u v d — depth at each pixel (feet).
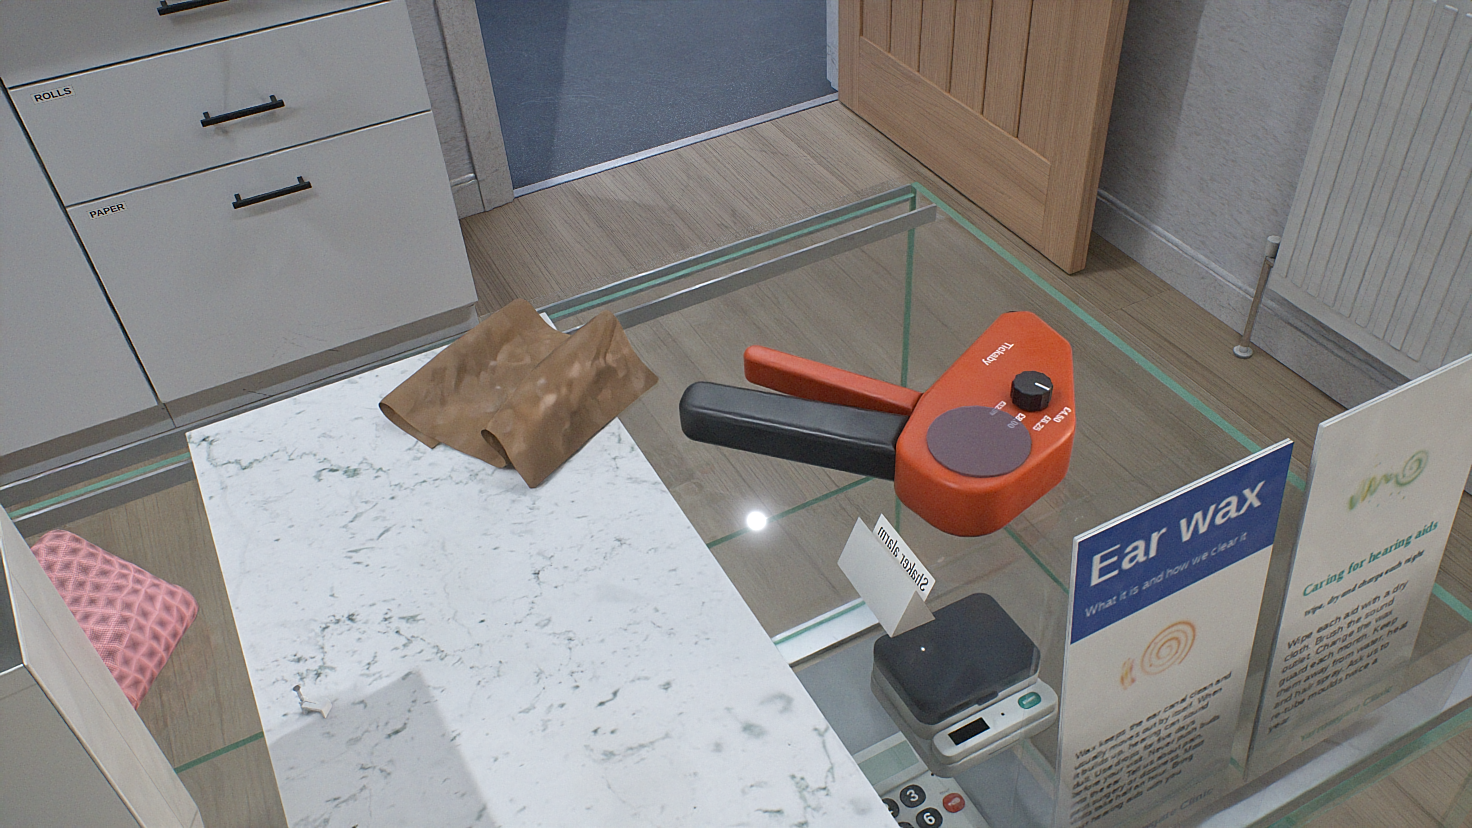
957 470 2.256
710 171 9.498
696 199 9.198
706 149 9.760
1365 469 1.579
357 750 2.031
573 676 2.119
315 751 2.034
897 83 9.278
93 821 1.457
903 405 2.452
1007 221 8.597
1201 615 1.571
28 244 6.306
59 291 6.517
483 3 12.208
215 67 6.230
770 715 2.037
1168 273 8.035
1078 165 7.682
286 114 6.533
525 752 2.009
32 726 1.336
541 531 2.385
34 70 5.860
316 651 2.192
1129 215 8.205
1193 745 1.740
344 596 2.287
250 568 2.354
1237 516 1.493
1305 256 6.652
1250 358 7.454
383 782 1.982
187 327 6.968
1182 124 7.528
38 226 6.278
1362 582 1.731
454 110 8.709
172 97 6.217
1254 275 7.424
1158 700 1.629
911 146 9.411
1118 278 8.146
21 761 1.354
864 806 1.902
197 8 6.033
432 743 2.033
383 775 1.992
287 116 6.541
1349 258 6.411
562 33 11.572
